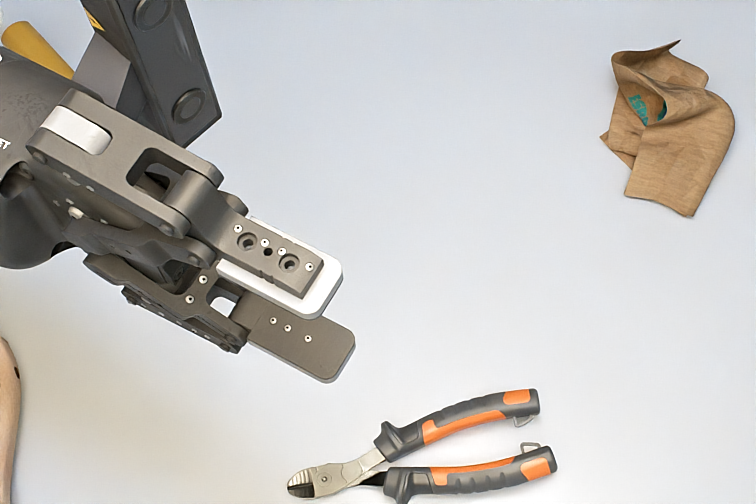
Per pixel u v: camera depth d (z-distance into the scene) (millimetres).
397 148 958
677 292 897
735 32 993
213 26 1015
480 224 927
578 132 958
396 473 825
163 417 870
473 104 973
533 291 901
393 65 992
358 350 886
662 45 991
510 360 879
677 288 898
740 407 858
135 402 875
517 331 888
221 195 376
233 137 968
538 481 840
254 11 1020
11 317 908
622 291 899
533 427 857
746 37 991
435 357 882
